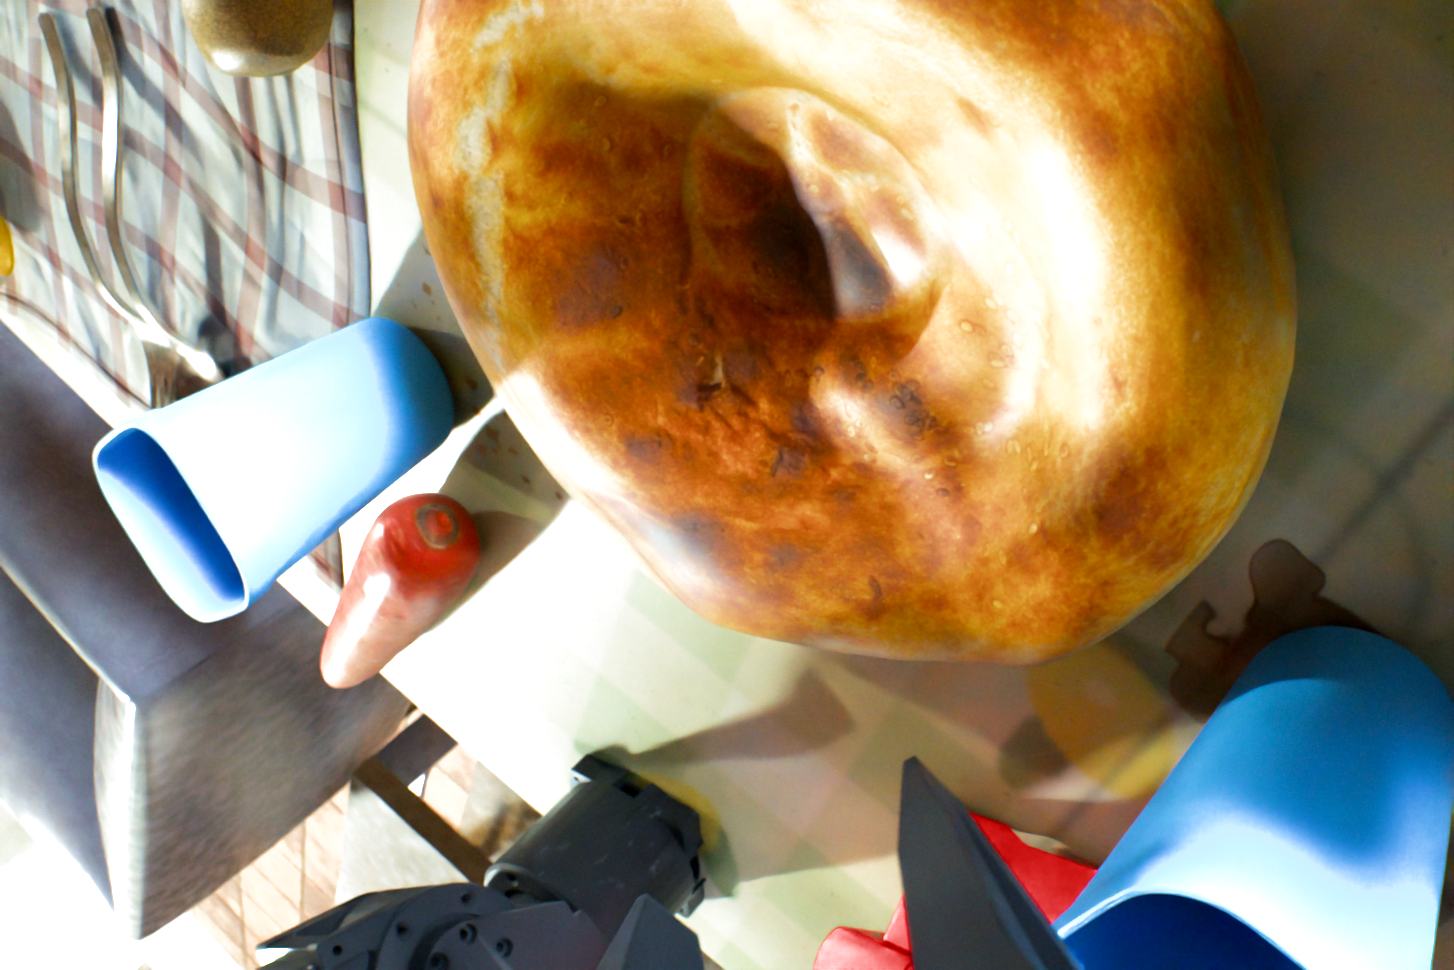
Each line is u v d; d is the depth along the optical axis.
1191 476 0.240
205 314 0.501
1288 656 0.269
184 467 0.349
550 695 0.490
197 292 0.497
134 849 1.212
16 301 0.609
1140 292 0.226
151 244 0.500
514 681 0.501
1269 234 0.220
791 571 0.319
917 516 0.299
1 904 3.997
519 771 0.536
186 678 0.992
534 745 0.517
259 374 0.382
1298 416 0.261
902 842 0.132
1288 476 0.269
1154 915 0.266
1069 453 0.255
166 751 1.055
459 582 0.443
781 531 0.317
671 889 0.465
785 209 0.296
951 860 0.123
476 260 0.312
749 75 0.269
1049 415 0.260
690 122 0.290
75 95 0.481
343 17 0.368
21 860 4.006
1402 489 0.255
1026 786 0.364
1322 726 0.242
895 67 0.231
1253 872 0.209
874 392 0.290
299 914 3.392
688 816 0.468
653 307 0.312
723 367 0.315
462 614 0.498
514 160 0.292
